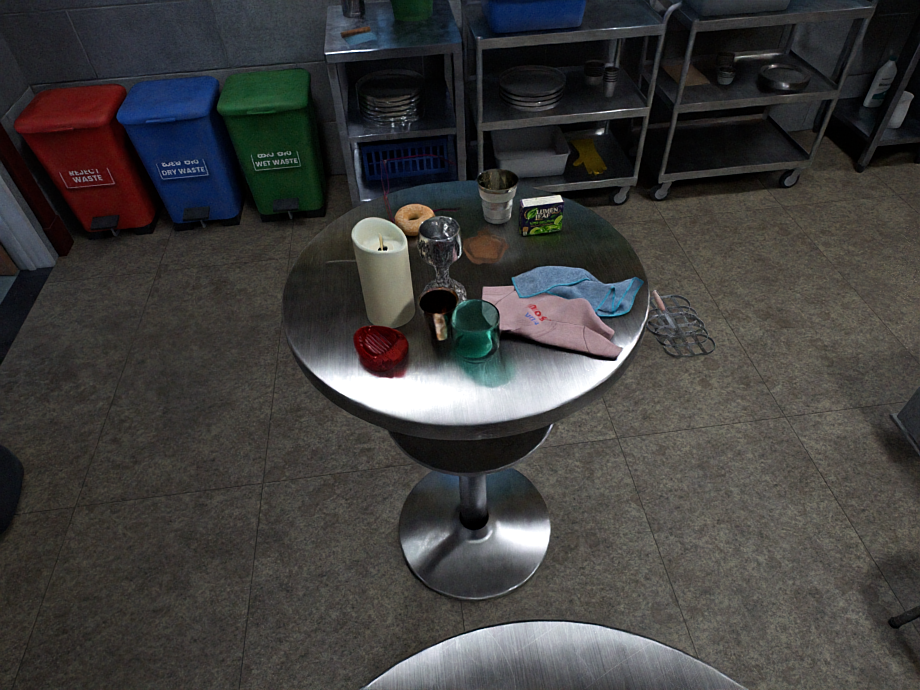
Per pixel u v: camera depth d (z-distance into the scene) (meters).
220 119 2.853
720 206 3.056
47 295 2.740
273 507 1.970
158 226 3.088
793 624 1.674
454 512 1.889
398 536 1.888
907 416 2.074
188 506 1.982
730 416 2.163
